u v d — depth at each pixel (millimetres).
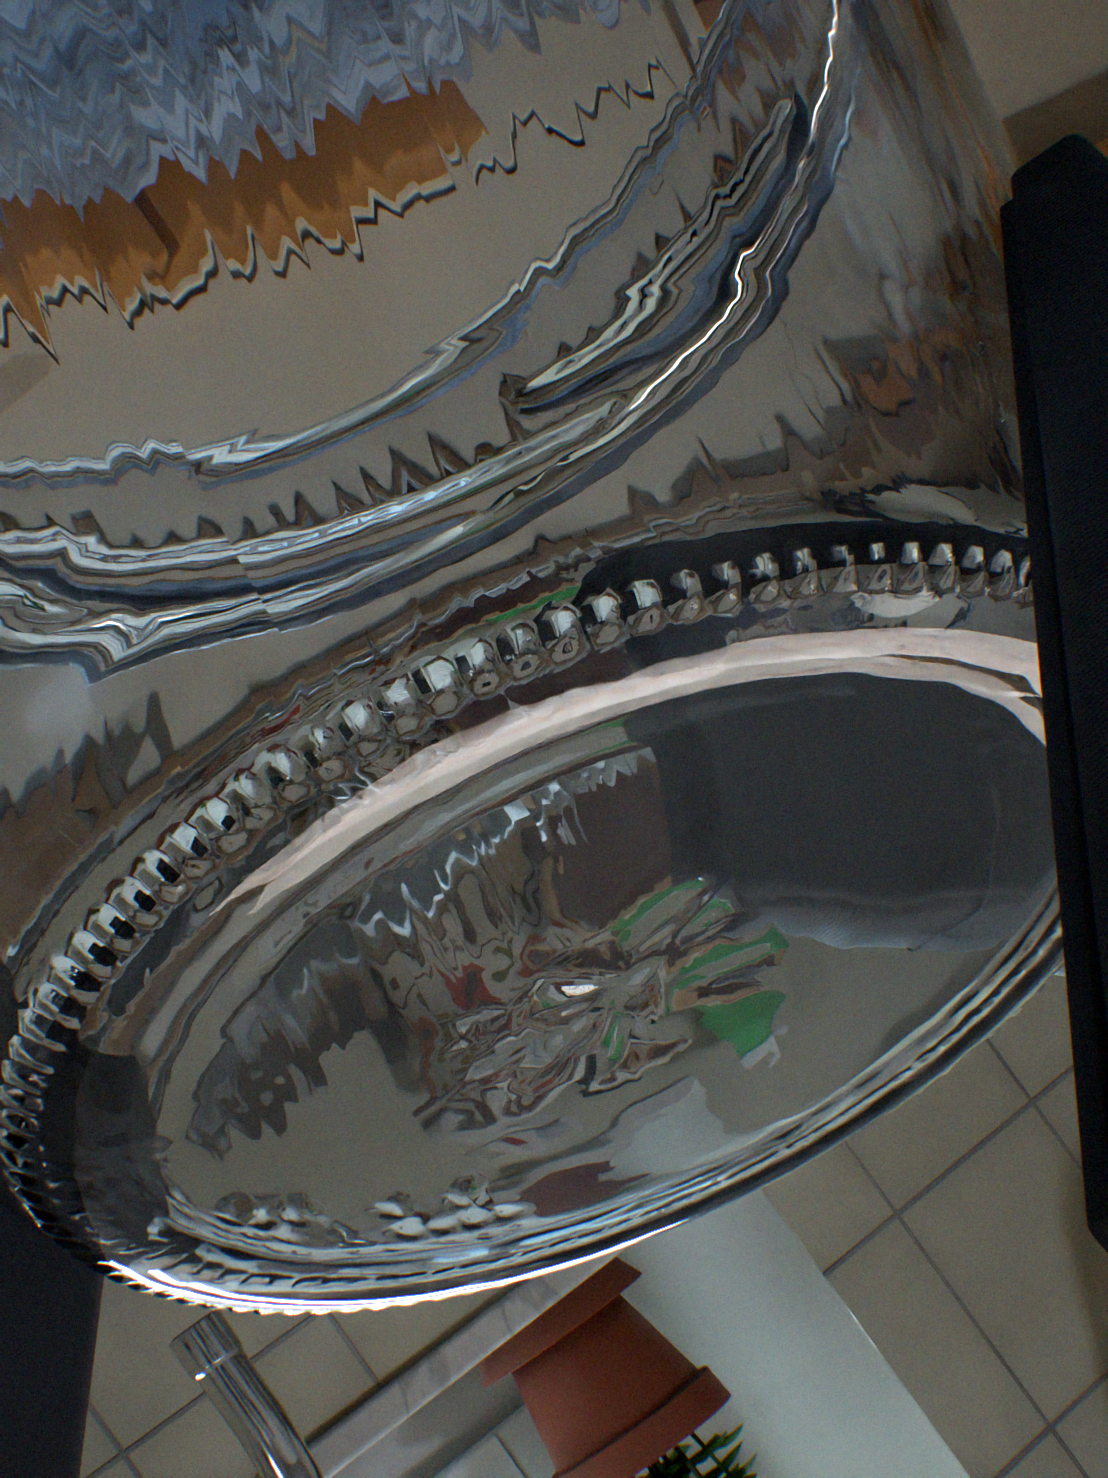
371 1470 2160
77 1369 193
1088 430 150
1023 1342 2202
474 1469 2174
